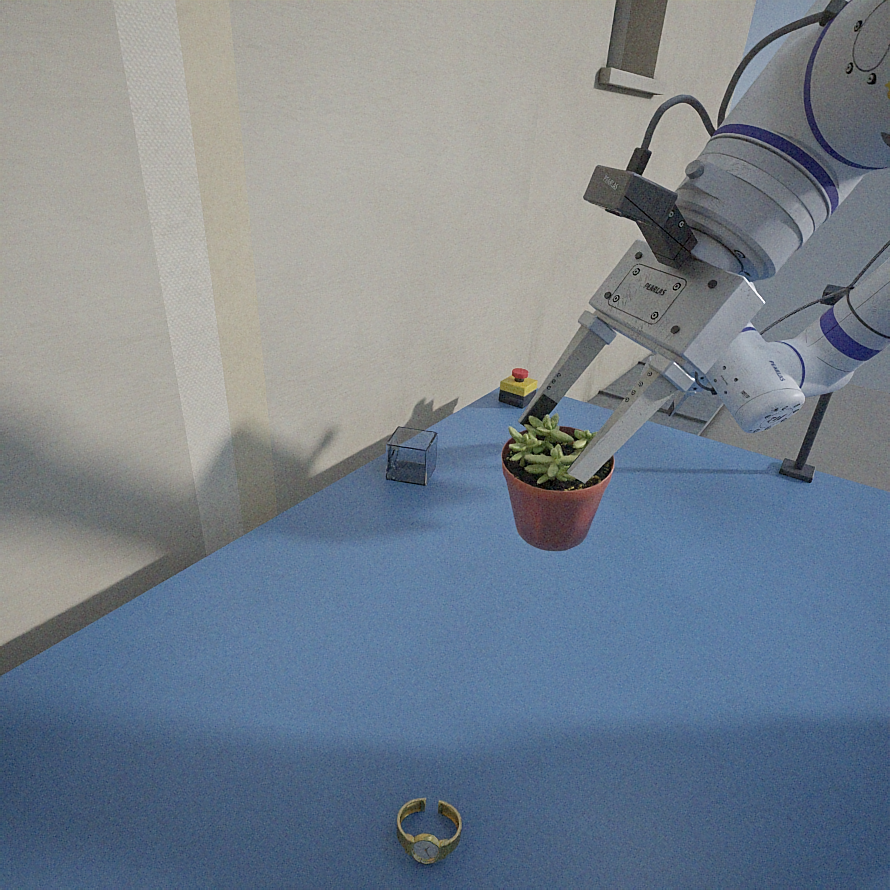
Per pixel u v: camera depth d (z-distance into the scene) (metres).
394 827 0.575
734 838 0.584
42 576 0.832
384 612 0.823
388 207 1.167
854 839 0.590
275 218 0.962
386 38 1.033
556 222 2.340
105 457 0.853
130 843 0.550
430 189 1.254
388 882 0.533
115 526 0.900
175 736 0.645
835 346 0.919
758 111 0.393
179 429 0.938
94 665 0.720
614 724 0.688
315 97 0.953
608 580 0.909
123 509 0.902
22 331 0.719
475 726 0.676
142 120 0.755
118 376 0.832
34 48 0.645
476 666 0.750
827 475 1.237
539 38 1.406
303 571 0.888
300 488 1.212
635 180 0.369
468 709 0.695
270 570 0.886
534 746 0.658
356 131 1.043
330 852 0.552
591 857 0.561
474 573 0.905
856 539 1.041
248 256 0.943
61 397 0.779
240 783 0.604
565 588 0.887
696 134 3.424
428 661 0.753
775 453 3.018
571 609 0.849
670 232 0.407
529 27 1.361
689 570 0.940
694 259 0.428
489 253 1.521
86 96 0.697
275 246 0.979
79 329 0.771
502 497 1.095
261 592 0.844
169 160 0.797
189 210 0.841
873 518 1.103
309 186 0.997
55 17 0.651
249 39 0.835
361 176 1.085
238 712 0.675
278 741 0.646
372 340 1.252
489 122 1.349
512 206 1.541
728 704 0.721
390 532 0.984
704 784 0.631
